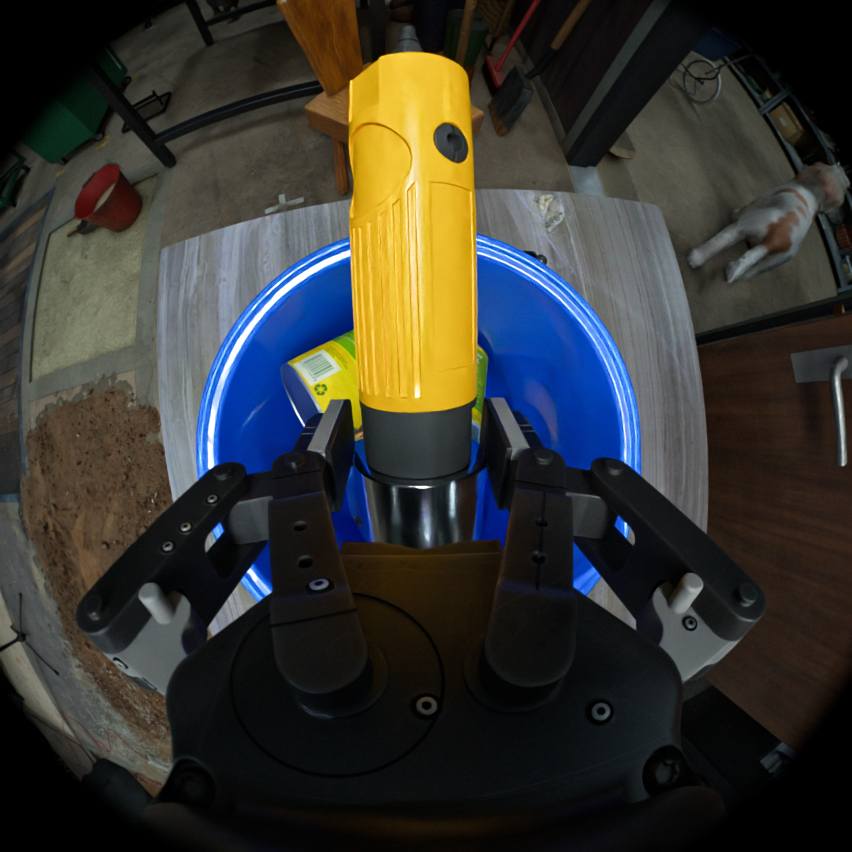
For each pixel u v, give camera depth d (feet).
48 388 3.673
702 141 4.334
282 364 0.778
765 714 1.237
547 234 1.540
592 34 2.246
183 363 1.442
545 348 0.848
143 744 3.761
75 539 3.714
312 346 0.917
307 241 1.471
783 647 1.245
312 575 0.174
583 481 0.298
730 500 1.836
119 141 3.620
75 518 3.719
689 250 4.284
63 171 3.501
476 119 2.586
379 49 2.721
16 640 3.059
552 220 1.541
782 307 4.468
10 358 3.554
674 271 1.590
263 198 3.887
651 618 0.187
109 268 3.798
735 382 1.610
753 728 2.854
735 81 4.519
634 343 1.575
